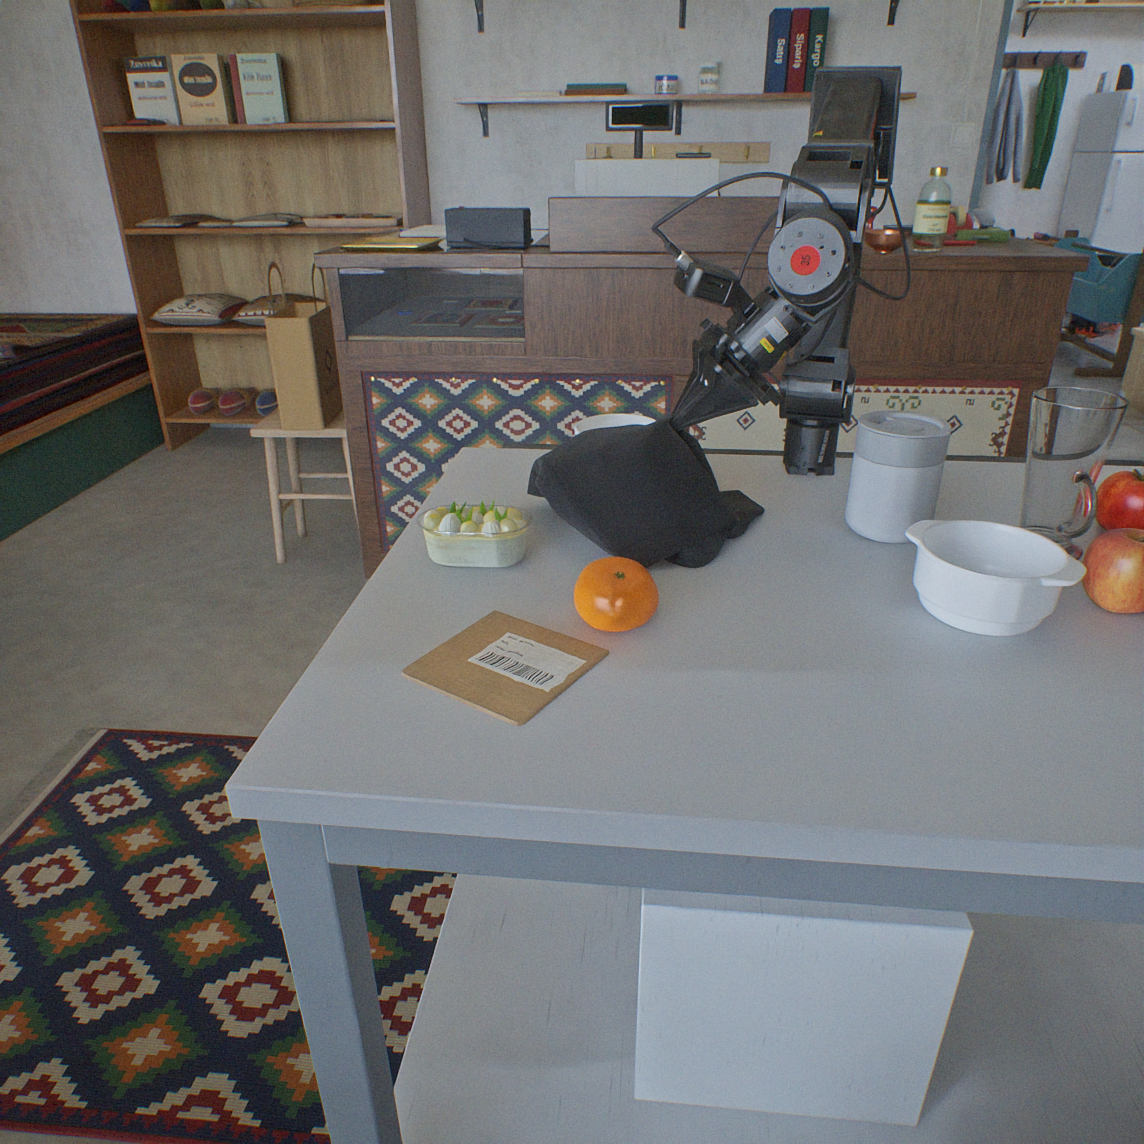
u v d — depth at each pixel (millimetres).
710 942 755
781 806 502
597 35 3018
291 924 586
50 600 2338
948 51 2943
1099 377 4497
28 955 1295
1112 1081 875
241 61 3002
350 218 3097
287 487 3110
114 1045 1163
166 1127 1064
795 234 685
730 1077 834
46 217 3469
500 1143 828
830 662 641
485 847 534
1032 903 507
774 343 761
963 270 1824
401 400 2076
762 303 759
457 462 1058
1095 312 4448
